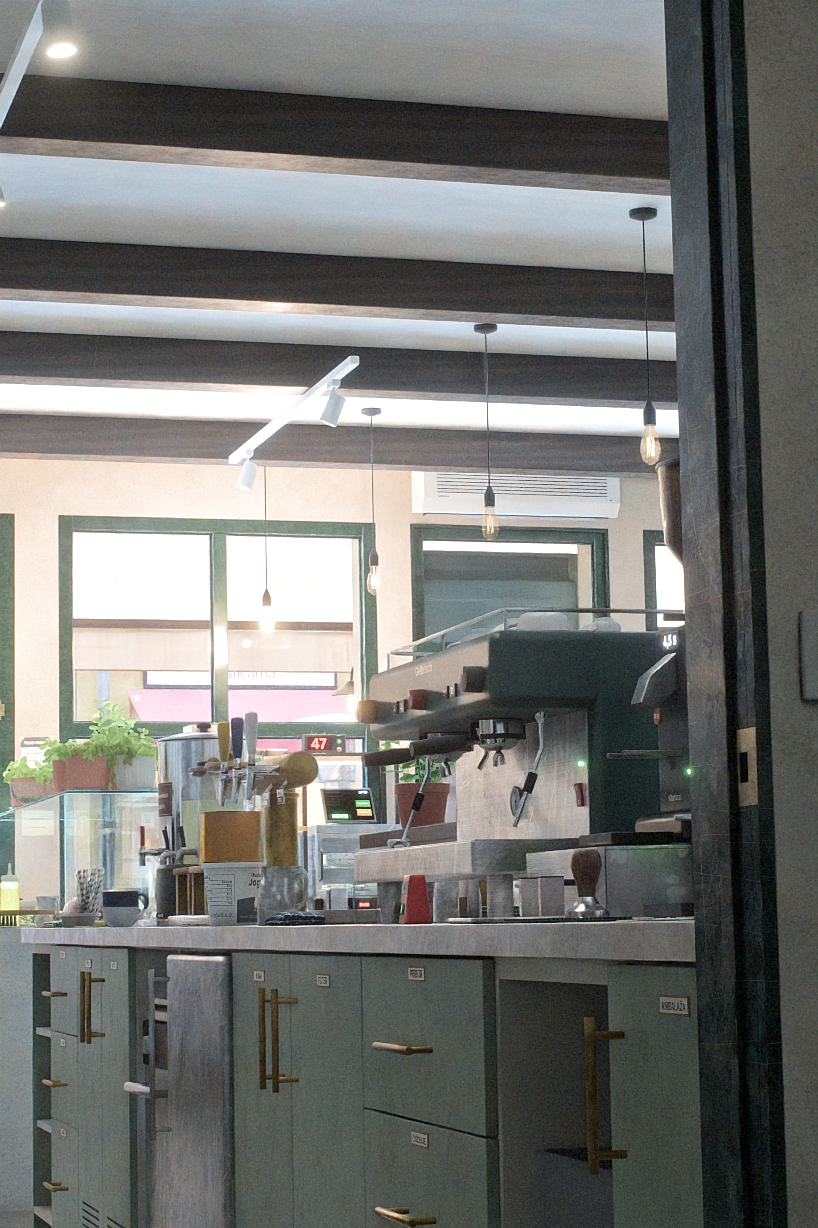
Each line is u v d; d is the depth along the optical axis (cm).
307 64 658.3
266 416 1117.8
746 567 233.8
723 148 240.2
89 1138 618.3
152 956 571.4
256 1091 447.2
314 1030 408.5
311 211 795.5
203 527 1203.4
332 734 1185.1
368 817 1180.9
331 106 683.2
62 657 1177.3
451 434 1155.3
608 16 627.1
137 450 1113.7
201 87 673.9
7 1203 813.8
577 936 289.1
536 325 881.2
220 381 966.9
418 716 440.4
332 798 1180.1
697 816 244.0
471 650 412.2
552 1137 325.0
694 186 246.9
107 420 1111.6
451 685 421.0
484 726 420.3
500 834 448.1
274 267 841.6
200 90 673.5
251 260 839.7
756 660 232.2
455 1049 336.4
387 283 852.0
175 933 512.9
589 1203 298.6
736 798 235.2
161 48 643.9
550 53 653.4
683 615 383.5
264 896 469.3
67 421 1106.6
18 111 659.0
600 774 405.2
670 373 1019.4
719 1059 238.0
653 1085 269.6
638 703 379.4
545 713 408.4
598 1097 327.3
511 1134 323.5
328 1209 398.4
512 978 320.1
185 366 963.8
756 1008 230.1
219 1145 469.3
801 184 239.8
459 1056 334.7
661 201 791.7
